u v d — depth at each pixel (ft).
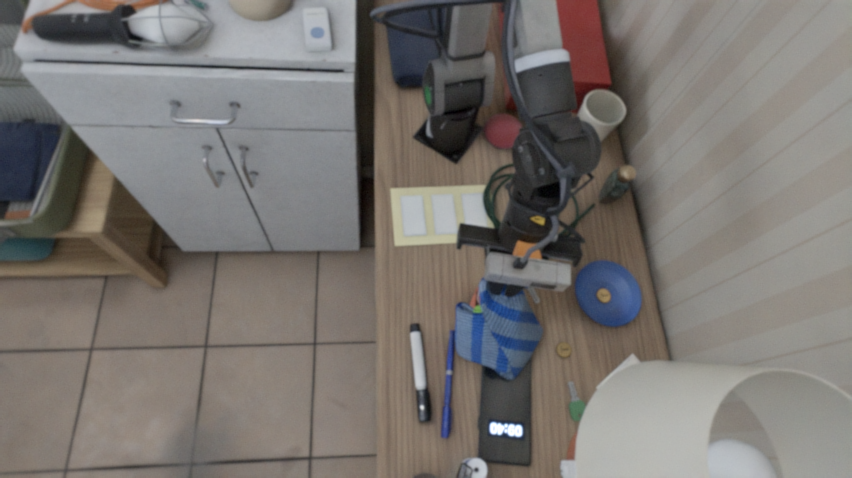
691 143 2.418
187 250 4.750
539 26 1.611
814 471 1.615
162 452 4.339
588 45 2.897
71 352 4.580
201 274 4.972
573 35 2.916
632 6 2.953
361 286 5.081
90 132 3.017
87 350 4.606
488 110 2.995
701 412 1.324
